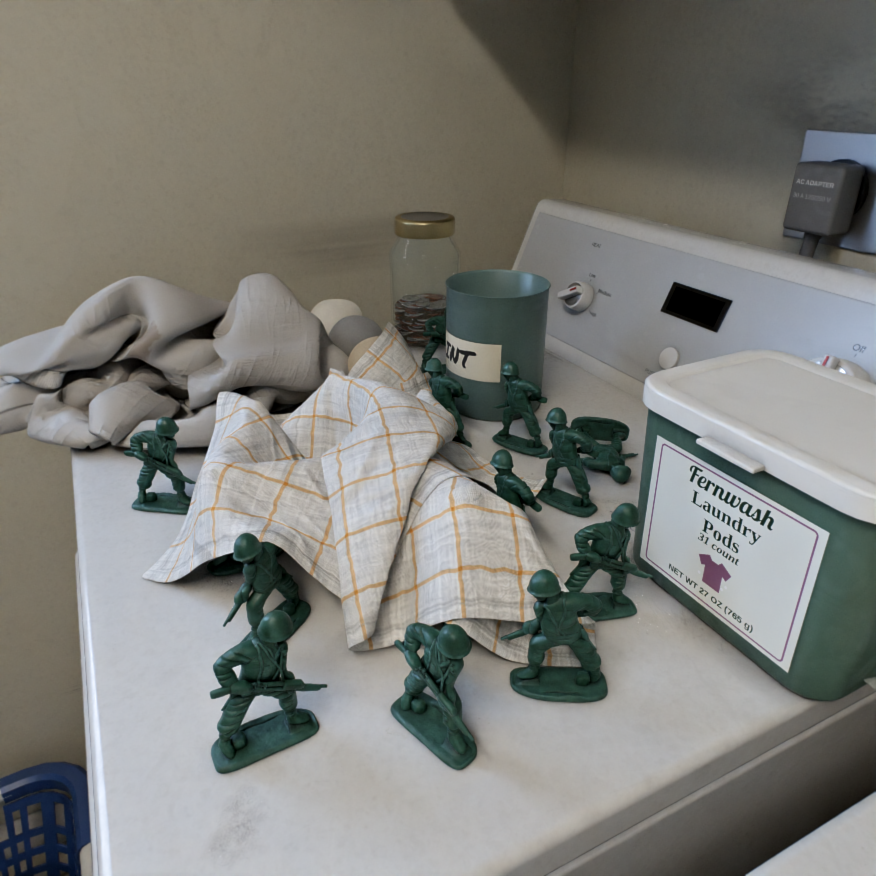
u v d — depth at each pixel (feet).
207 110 2.915
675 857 1.312
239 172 3.070
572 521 1.818
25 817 3.645
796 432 1.255
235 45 2.864
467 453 2.074
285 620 1.118
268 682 1.139
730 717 1.267
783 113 2.612
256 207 3.164
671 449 1.424
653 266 2.538
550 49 3.493
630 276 2.623
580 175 3.710
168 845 1.059
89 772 1.714
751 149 2.762
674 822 1.244
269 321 2.247
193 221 3.068
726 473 1.312
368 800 1.122
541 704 1.291
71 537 3.414
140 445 1.798
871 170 2.359
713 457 1.331
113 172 2.854
